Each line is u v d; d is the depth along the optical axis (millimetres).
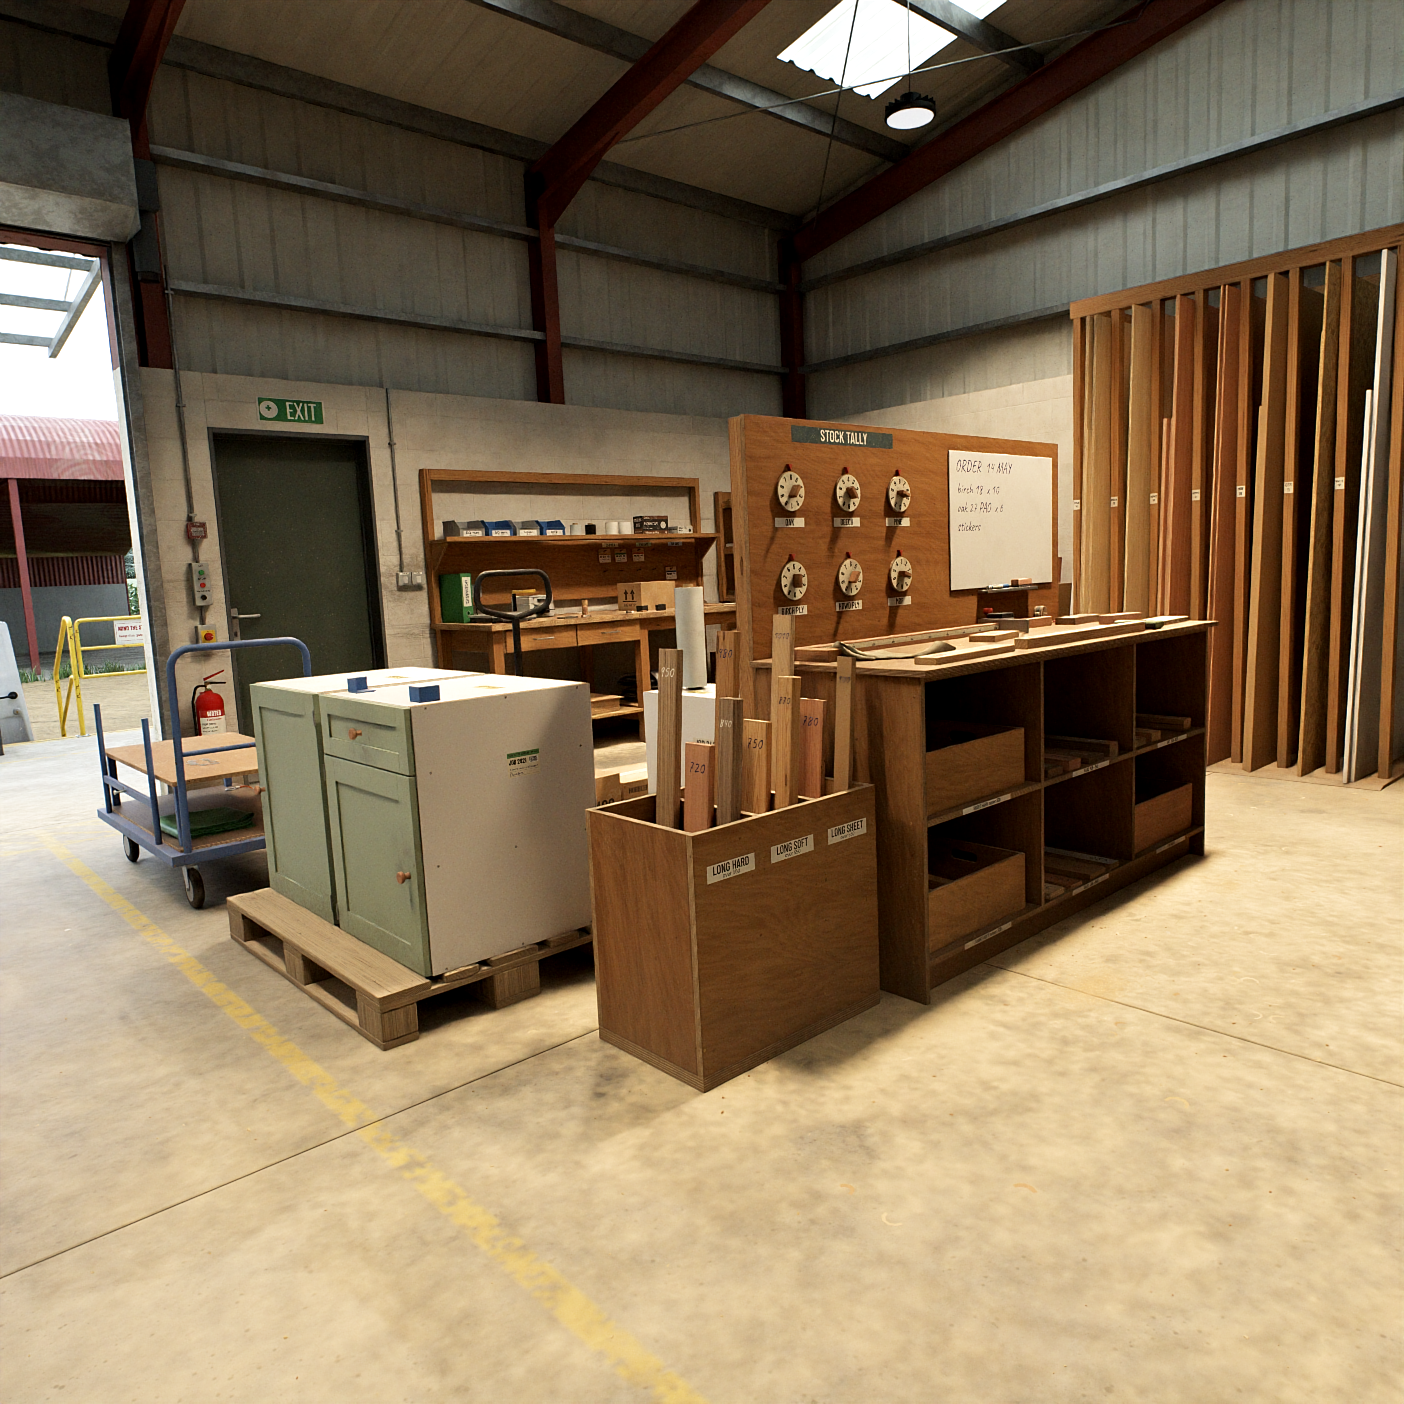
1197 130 6387
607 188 7639
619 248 7570
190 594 5677
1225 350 5042
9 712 8624
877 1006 2688
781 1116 2173
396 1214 1897
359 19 5589
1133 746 3406
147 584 5521
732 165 7752
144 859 4515
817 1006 2529
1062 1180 1907
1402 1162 1915
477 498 6847
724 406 8563
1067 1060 2356
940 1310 1592
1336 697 4994
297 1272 1749
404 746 2579
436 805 2634
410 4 5544
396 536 6475
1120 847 3478
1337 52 5792
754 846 2341
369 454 6318
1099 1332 1533
